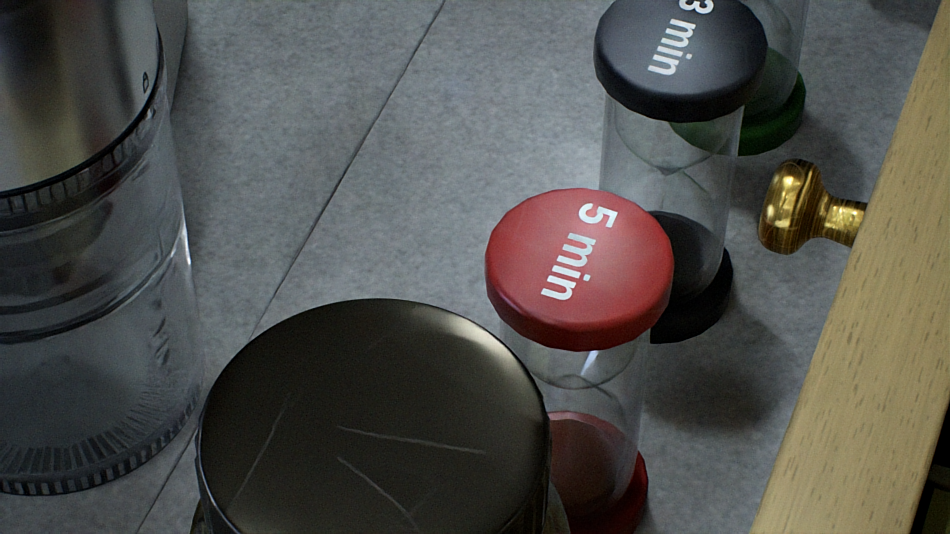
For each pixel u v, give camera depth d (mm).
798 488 346
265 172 512
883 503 344
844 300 372
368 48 539
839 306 371
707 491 453
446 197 507
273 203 505
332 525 336
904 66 536
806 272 492
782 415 466
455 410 350
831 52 539
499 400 352
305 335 360
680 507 450
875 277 375
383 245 497
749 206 505
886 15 547
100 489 453
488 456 344
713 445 461
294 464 343
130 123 389
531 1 550
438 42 541
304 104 526
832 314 370
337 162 514
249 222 501
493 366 356
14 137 369
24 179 378
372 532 335
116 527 447
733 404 468
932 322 369
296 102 527
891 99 528
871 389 359
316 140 518
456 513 337
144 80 389
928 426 354
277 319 483
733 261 494
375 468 343
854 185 510
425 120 523
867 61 537
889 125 522
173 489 453
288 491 340
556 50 539
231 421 349
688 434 462
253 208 504
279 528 335
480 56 537
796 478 348
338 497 339
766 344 478
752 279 491
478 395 352
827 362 363
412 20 546
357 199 506
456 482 341
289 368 356
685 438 462
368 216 503
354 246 497
